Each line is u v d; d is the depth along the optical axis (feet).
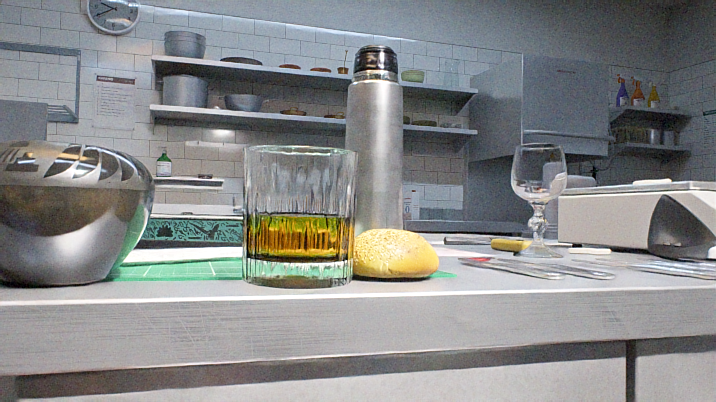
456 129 11.944
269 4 11.675
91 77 10.584
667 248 2.327
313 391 1.152
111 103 10.669
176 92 10.231
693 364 1.469
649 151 14.316
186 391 1.075
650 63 14.790
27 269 1.078
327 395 1.161
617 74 13.929
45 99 10.336
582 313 1.316
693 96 14.209
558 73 11.124
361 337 1.145
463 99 12.634
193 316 1.044
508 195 13.133
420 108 12.687
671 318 1.398
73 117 10.450
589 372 1.366
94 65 10.604
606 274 1.509
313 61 11.933
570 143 11.179
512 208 13.159
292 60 11.791
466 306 1.221
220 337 1.059
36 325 0.964
